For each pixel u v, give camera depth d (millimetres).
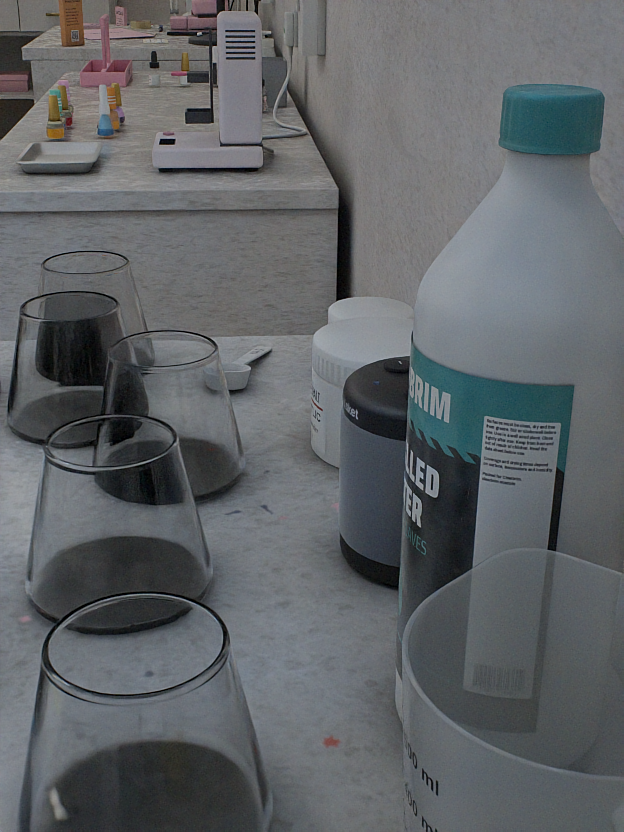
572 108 346
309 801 410
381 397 517
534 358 352
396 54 1126
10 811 404
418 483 396
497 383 358
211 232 1493
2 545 577
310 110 2081
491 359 356
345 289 1606
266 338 873
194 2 3219
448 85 887
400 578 428
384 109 1211
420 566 405
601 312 351
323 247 1514
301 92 2269
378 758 432
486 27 763
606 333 352
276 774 423
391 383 533
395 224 1158
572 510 374
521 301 351
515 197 360
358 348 648
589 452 367
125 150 1711
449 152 890
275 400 758
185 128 1904
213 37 2848
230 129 1552
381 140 1238
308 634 507
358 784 418
